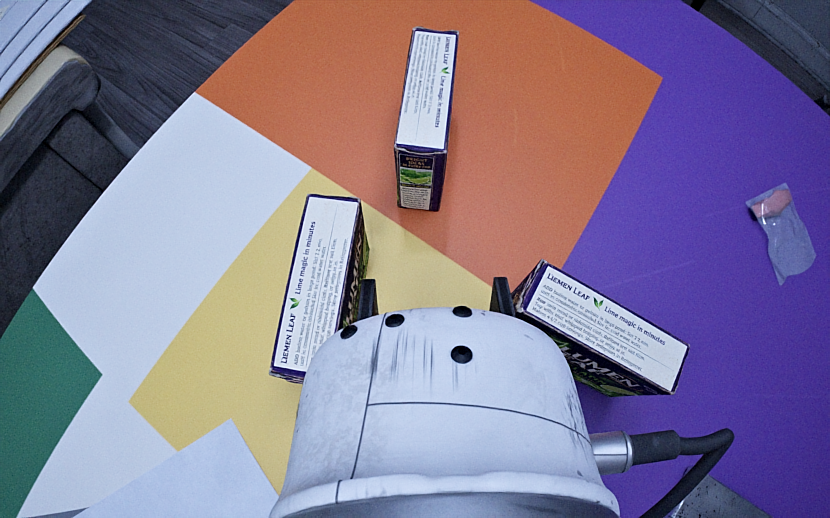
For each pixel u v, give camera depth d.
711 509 0.215
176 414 0.248
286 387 0.255
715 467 0.235
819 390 0.246
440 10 0.343
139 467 0.237
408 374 0.097
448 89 0.231
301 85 0.319
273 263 0.278
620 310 0.195
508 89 0.318
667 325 0.264
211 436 0.244
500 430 0.085
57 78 0.285
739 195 0.293
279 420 0.249
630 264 0.277
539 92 0.317
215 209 0.289
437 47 0.241
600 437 0.102
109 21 1.512
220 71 0.326
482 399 0.091
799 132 0.315
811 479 0.225
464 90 0.317
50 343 0.260
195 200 0.291
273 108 0.313
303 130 0.307
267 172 0.297
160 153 0.303
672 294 0.270
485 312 0.114
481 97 0.315
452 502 0.062
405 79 0.233
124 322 0.265
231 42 1.438
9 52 0.275
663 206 0.290
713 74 0.330
